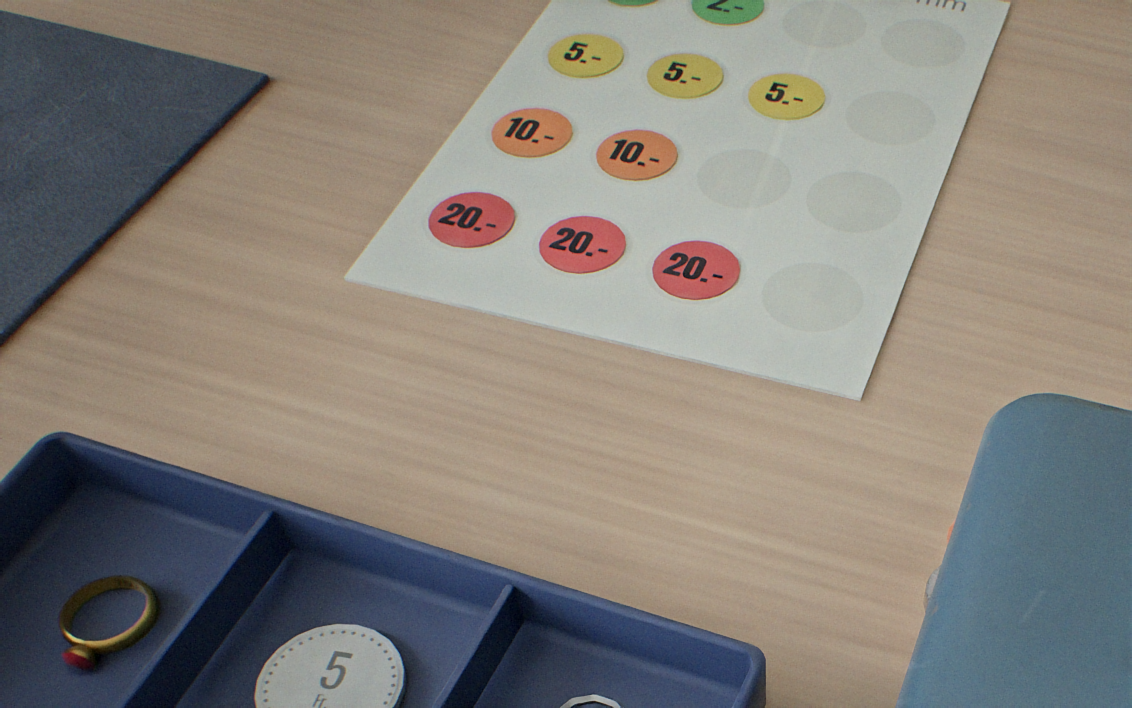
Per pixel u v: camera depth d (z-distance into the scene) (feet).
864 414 1.069
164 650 0.849
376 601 0.936
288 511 0.912
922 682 0.582
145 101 1.257
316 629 0.907
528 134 1.255
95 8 1.361
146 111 1.248
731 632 0.943
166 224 1.172
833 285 1.151
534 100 1.288
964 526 0.635
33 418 1.036
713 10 1.386
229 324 1.103
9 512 0.923
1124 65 1.364
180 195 1.195
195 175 1.212
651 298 1.133
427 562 0.904
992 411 1.076
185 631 0.862
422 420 1.049
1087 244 1.200
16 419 1.034
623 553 0.980
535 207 1.196
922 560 0.986
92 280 1.127
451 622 0.928
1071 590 0.610
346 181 1.214
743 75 1.324
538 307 1.122
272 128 1.255
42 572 0.940
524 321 1.115
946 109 1.303
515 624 0.911
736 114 1.286
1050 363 1.110
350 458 1.023
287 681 0.884
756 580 0.970
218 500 0.935
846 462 1.039
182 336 1.093
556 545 0.982
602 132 1.263
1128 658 0.590
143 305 1.112
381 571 0.940
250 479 1.008
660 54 1.339
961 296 1.154
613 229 1.180
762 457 1.039
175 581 0.939
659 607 0.953
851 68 1.337
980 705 0.573
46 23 1.327
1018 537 0.627
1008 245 1.195
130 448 1.021
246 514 0.938
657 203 1.205
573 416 1.057
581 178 1.222
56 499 0.963
